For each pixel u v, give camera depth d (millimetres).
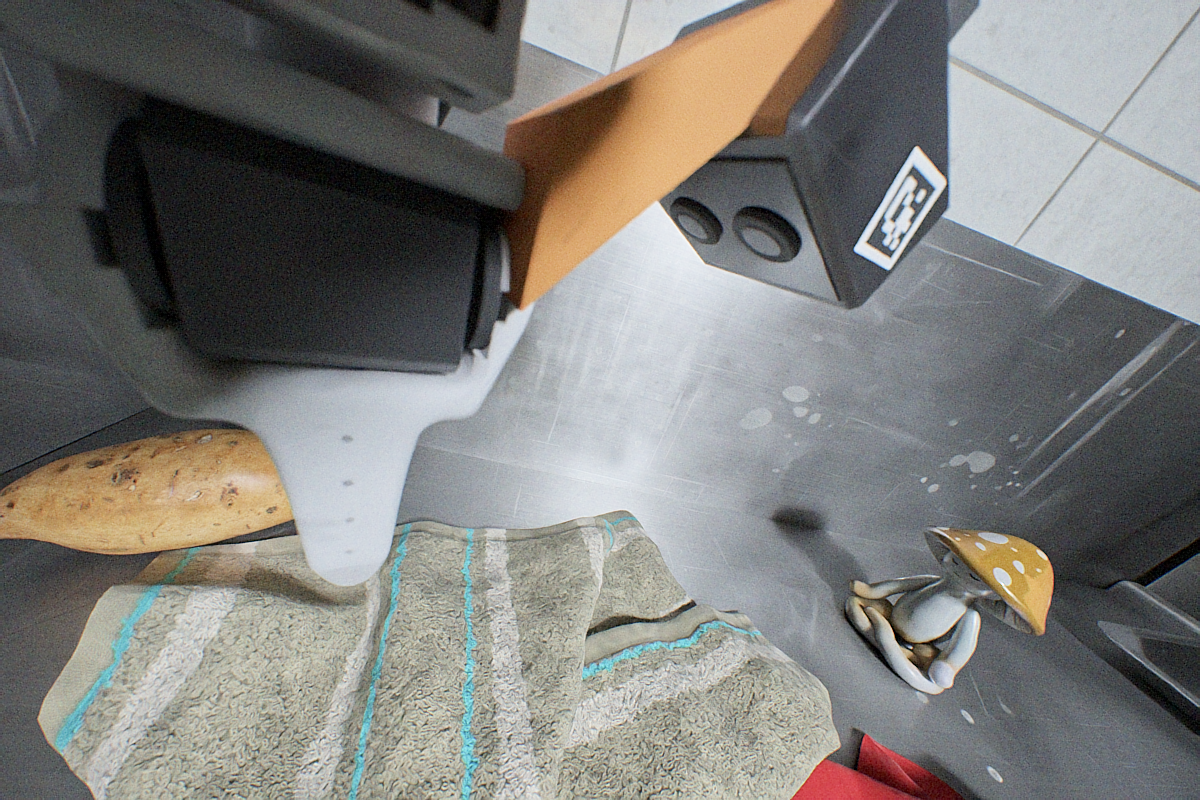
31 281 208
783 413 273
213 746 108
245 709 117
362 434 54
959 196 228
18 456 177
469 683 133
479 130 183
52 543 150
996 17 188
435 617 148
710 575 244
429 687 124
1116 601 385
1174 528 357
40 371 227
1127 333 253
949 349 253
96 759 101
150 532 143
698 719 144
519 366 245
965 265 226
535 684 136
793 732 144
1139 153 221
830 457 295
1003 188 227
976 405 276
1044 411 282
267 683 123
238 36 163
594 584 185
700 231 74
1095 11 189
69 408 210
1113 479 321
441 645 139
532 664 143
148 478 142
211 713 111
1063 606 344
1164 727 246
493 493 251
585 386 255
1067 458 306
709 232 72
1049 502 331
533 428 270
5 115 173
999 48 194
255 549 168
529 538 216
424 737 112
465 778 108
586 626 164
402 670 126
